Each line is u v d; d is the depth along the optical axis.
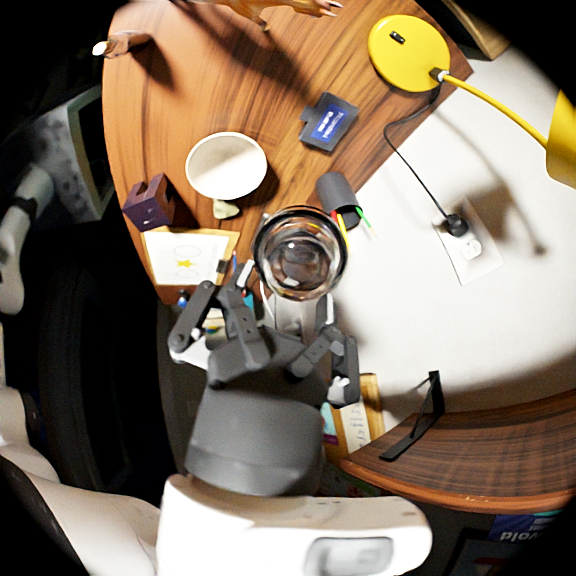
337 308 0.518
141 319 2.594
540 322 0.108
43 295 0.835
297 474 0.062
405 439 0.198
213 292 0.134
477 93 0.062
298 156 0.304
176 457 0.954
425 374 0.282
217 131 0.222
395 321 0.350
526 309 0.130
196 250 0.508
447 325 0.250
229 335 0.141
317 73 0.148
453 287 0.240
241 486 0.051
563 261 0.069
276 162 0.310
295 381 0.117
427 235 0.275
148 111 0.140
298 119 0.229
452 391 0.229
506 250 0.153
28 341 0.905
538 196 0.084
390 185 0.330
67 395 0.756
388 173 0.328
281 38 0.088
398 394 0.331
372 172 0.353
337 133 0.246
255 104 0.191
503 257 0.159
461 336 0.227
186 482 0.061
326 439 0.527
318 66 0.136
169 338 0.097
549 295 0.095
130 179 0.239
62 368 0.788
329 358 0.552
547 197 0.070
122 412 5.670
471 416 0.172
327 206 0.339
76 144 0.161
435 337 0.270
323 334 0.152
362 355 0.432
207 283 0.131
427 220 0.271
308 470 0.066
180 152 0.236
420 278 0.297
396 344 0.346
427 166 0.244
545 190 0.069
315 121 0.222
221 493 0.052
